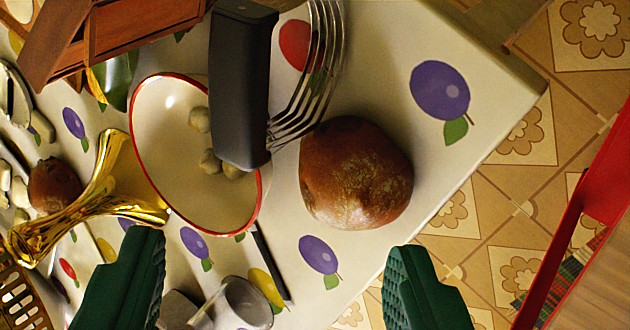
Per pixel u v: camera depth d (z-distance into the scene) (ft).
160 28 1.338
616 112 3.527
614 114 3.541
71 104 2.402
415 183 1.558
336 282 1.944
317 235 1.886
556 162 3.935
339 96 1.566
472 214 4.556
